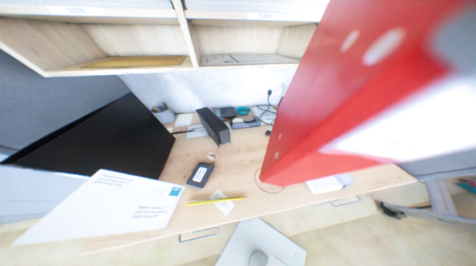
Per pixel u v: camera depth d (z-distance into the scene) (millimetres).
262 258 621
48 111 252
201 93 595
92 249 247
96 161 205
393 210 846
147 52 397
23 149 146
